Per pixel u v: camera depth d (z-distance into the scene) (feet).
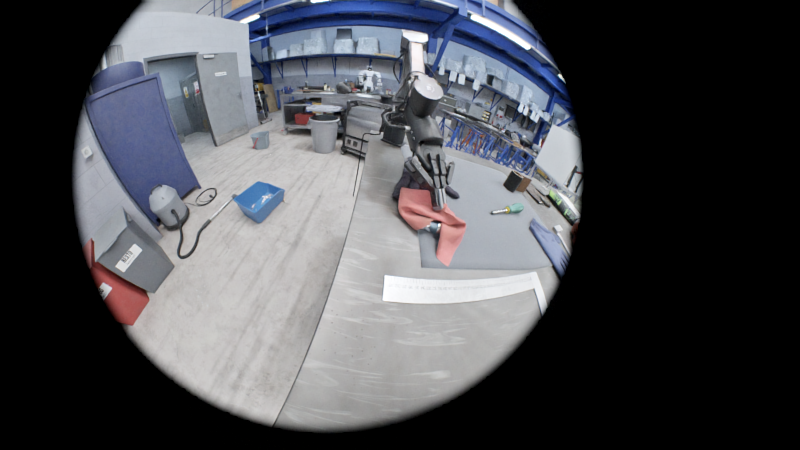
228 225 3.908
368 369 0.243
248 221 4.122
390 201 0.958
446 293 0.429
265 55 13.106
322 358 0.287
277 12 8.477
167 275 2.123
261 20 9.300
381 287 0.515
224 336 1.533
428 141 0.754
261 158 7.397
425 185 0.745
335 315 0.428
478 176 1.236
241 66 8.607
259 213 3.827
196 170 6.394
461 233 0.562
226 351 1.284
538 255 0.345
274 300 2.413
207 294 2.167
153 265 1.787
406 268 0.576
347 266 0.606
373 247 0.685
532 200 0.836
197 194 4.899
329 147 7.673
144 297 1.270
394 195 0.947
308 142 9.141
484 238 0.618
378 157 1.480
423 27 8.180
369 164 1.355
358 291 0.508
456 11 3.694
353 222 0.819
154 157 3.029
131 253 1.284
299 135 10.206
